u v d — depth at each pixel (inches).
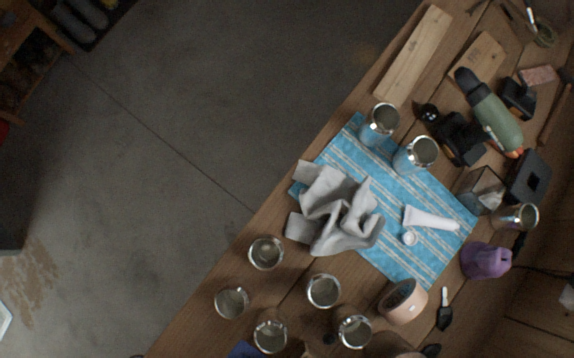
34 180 64.06
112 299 60.92
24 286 60.88
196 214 63.16
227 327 27.39
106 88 66.62
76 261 61.84
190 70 66.92
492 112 20.92
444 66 30.44
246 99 66.02
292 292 27.79
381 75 30.25
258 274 27.99
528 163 26.56
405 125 29.62
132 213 63.17
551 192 28.81
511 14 31.58
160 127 65.36
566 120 29.87
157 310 60.75
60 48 63.43
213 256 62.15
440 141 28.53
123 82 66.75
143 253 62.18
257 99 66.01
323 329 27.37
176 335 27.26
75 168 64.36
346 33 67.98
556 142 29.51
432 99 29.97
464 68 21.68
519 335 23.39
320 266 28.07
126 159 64.55
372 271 27.99
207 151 64.70
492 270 23.85
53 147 65.01
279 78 66.59
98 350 59.38
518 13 28.77
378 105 24.68
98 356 59.19
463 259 27.29
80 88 66.74
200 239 62.56
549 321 21.00
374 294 27.74
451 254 27.95
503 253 24.01
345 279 27.92
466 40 31.06
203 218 63.06
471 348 26.91
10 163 64.62
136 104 66.05
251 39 67.79
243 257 28.17
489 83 30.27
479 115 21.86
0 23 48.45
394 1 69.28
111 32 68.54
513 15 29.51
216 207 63.32
